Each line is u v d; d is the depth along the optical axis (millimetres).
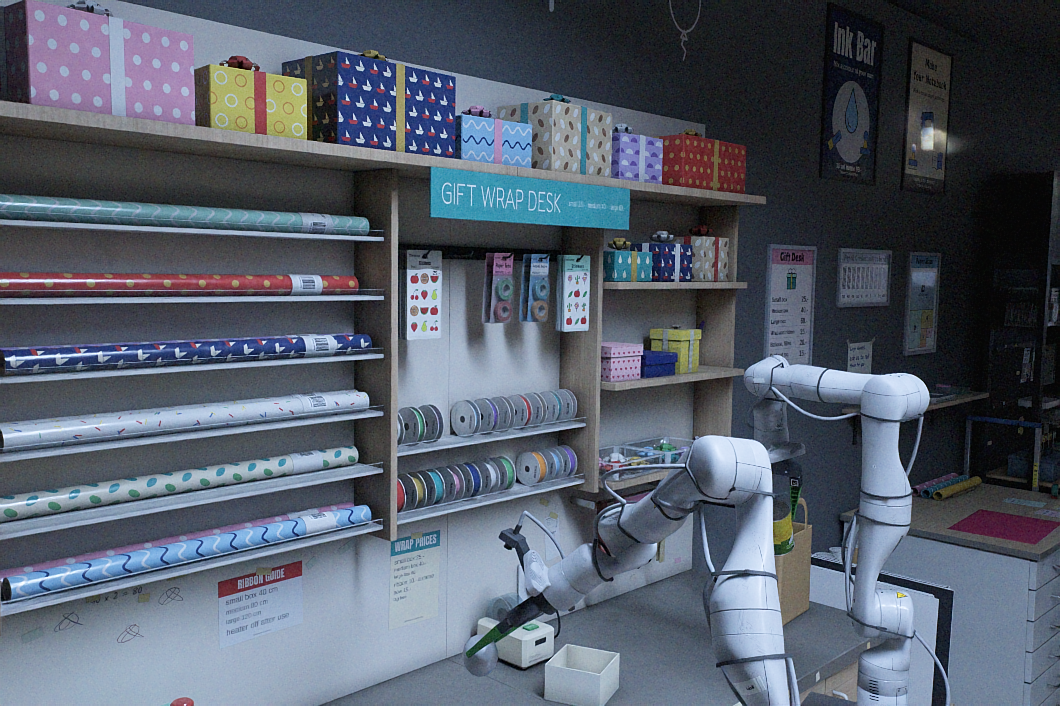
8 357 1546
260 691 2019
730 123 3167
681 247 2723
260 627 2006
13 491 1649
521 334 2495
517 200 2132
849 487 3978
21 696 1684
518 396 2420
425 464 2294
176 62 1600
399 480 2152
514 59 2451
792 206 3490
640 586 2943
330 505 2081
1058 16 4420
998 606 3509
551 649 2375
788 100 3415
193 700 1913
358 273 2097
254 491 1855
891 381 1797
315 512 2038
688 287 2701
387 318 2036
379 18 2149
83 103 1493
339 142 1816
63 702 1735
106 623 1778
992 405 4701
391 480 2058
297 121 1760
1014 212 4795
